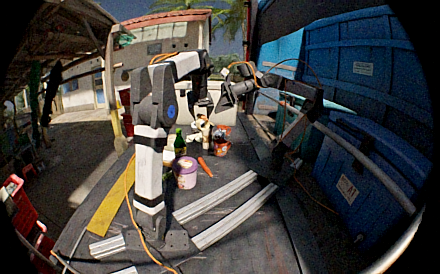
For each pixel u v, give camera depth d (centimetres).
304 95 52.5
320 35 105.6
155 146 27.7
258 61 153.1
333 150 55.8
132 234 35.3
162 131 29.0
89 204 48.5
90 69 454.0
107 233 37.4
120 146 198.8
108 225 40.1
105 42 132.7
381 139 28.4
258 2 118.4
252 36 136.9
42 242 32.1
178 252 33.5
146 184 28.5
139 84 25.8
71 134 283.8
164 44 440.9
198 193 62.4
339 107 73.5
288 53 146.2
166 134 30.7
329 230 39.9
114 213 45.7
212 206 54.8
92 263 24.7
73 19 76.8
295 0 52.1
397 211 15.9
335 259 28.0
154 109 26.3
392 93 41.6
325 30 95.1
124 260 30.3
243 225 47.9
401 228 20.6
